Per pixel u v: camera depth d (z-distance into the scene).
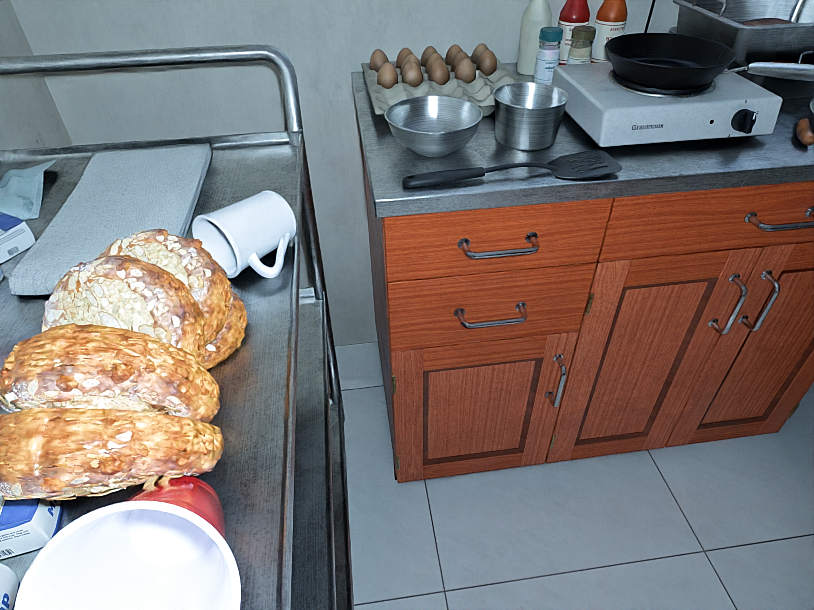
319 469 0.796
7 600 0.339
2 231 0.634
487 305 0.938
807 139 0.864
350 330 1.709
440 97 0.910
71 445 0.302
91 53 0.818
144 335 0.362
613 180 0.798
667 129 0.853
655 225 0.876
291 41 1.151
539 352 1.036
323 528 0.727
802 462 1.393
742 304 0.969
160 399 0.362
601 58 1.164
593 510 1.301
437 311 0.931
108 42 1.105
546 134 0.859
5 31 1.012
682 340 1.083
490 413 1.150
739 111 0.849
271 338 0.536
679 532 1.256
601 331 1.022
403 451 1.183
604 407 1.194
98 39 1.099
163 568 0.357
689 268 0.949
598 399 1.172
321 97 1.234
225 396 0.480
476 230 0.834
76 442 0.302
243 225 0.581
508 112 0.844
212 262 0.503
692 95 0.860
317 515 0.741
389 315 0.922
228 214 0.580
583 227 0.859
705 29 1.062
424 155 0.858
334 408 1.297
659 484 1.351
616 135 0.846
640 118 0.838
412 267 0.862
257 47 0.839
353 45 1.173
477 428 1.178
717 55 0.909
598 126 0.849
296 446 0.827
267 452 0.434
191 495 0.317
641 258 0.920
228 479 0.416
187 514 0.263
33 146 1.066
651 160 0.846
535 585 1.171
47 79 1.132
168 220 0.666
